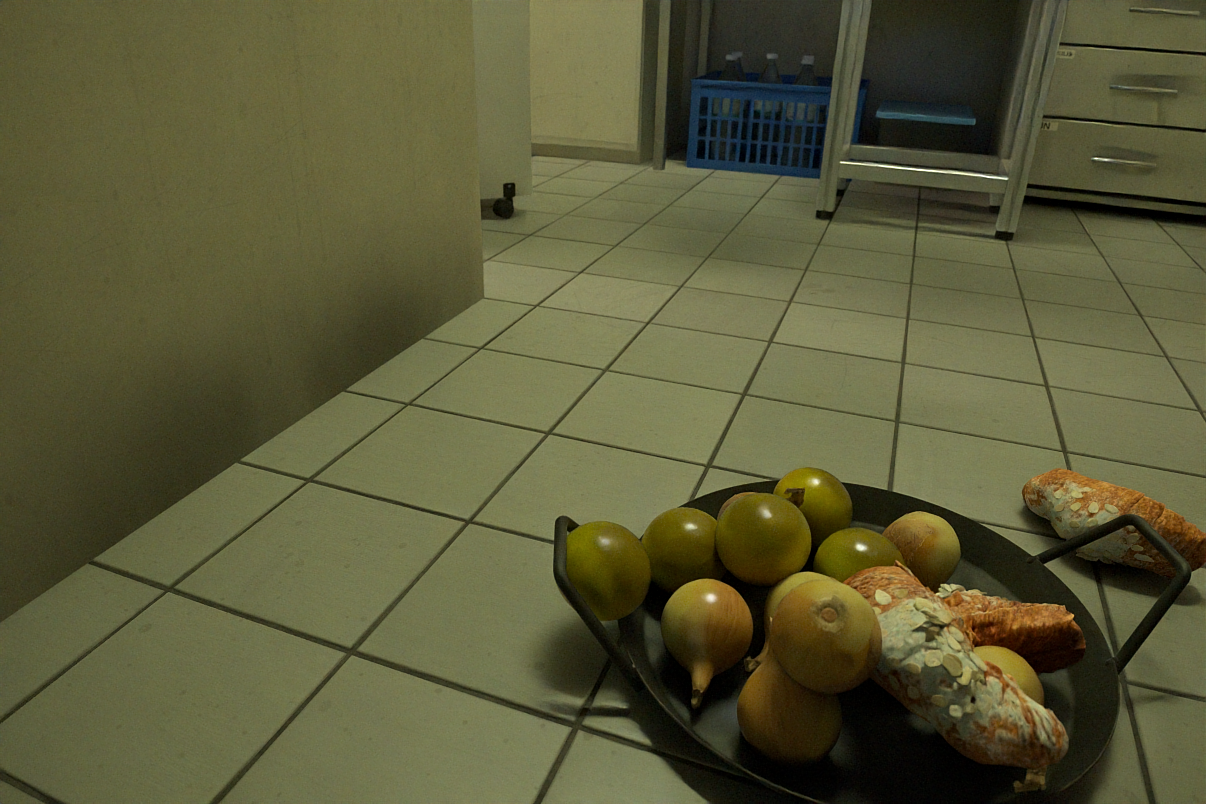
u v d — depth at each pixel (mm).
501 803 538
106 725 584
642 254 1670
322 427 995
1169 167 1973
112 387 745
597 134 2528
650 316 1353
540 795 546
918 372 1173
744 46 2706
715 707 612
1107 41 1911
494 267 1575
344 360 1071
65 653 647
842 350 1240
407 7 1060
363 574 748
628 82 2425
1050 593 703
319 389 1037
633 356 1204
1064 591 693
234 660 647
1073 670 642
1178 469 939
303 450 945
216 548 777
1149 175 1996
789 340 1271
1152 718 605
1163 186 1995
